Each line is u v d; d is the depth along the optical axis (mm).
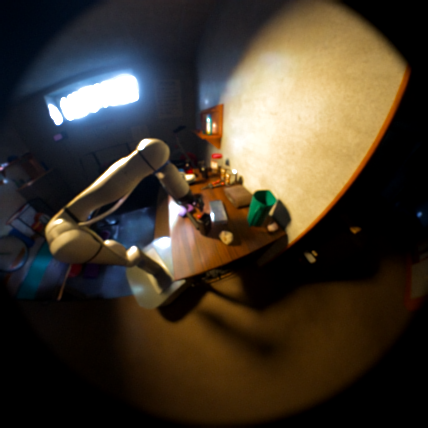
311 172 333
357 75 103
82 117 1062
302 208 403
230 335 523
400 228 854
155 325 536
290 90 289
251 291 775
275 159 486
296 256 632
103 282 693
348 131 185
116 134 1535
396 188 1388
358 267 747
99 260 210
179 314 626
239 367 347
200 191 768
